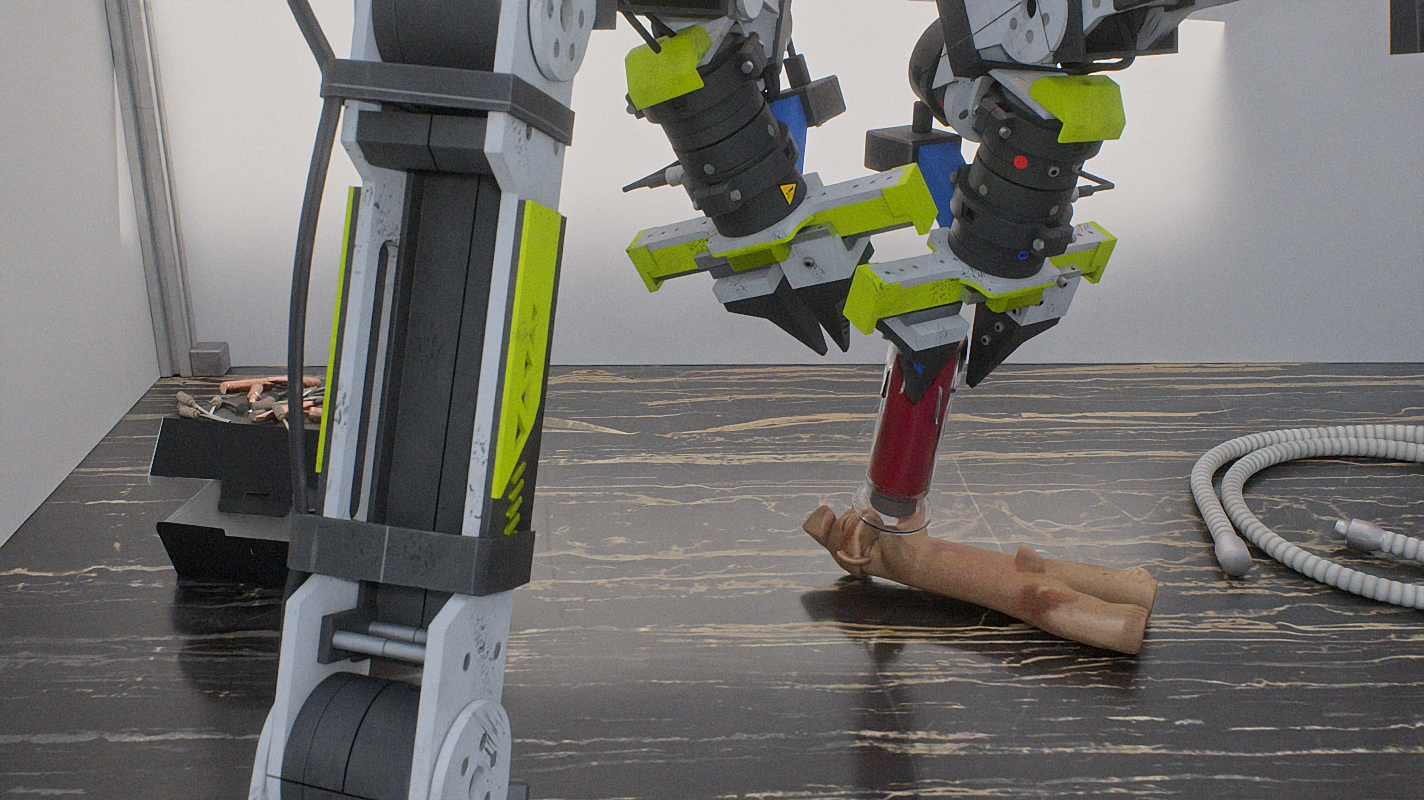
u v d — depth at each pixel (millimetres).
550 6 448
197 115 1250
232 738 783
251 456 916
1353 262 1337
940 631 897
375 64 440
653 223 1301
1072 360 1366
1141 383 1319
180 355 1304
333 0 1216
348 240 469
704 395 1281
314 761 448
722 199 727
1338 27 1251
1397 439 1158
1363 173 1303
